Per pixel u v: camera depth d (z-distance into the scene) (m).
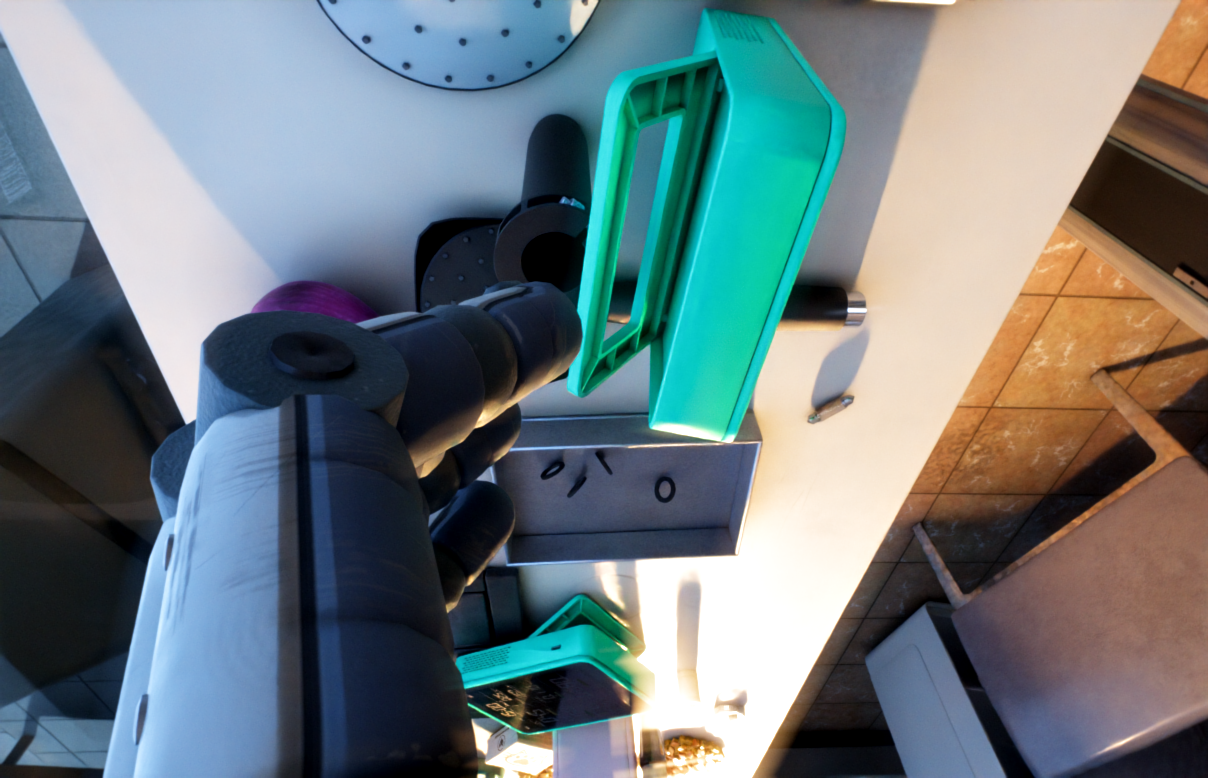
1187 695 1.250
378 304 0.357
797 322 0.350
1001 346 1.552
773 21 0.258
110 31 0.267
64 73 0.276
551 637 0.527
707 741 0.760
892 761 2.841
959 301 0.376
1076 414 1.714
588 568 0.526
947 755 1.999
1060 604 1.510
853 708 2.810
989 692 1.597
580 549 0.478
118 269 0.335
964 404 1.669
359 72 0.282
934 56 0.290
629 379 0.401
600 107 0.296
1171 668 1.284
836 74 0.292
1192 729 1.582
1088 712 1.391
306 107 0.290
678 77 0.196
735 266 0.184
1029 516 1.993
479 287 0.323
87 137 0.293
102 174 0.304
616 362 0.255
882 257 0.355
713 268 0.185
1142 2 0.280
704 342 0.201
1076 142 0.319
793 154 0.163
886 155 0.318
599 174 0.182
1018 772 2.278
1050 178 0.330
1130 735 1.314
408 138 0.301
